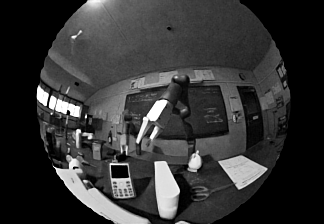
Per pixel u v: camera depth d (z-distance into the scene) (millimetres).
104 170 190
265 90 786
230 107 1350
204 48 1301
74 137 326
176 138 1496
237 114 1162
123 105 2165
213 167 249
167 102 256
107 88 2814
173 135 1504
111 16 449
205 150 1236
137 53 1534
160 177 123
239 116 1128
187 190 139
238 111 1244
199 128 1417
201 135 1292
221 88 1558
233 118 1225
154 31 1005
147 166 342
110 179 109
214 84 1645
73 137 331
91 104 2979
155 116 222
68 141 210
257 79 1117
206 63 1777
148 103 1918
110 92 2622
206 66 1867
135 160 401
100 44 961
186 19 711
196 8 436
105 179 134
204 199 71
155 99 1903
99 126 2050
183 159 730
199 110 1539
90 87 2675
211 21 600
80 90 2438
